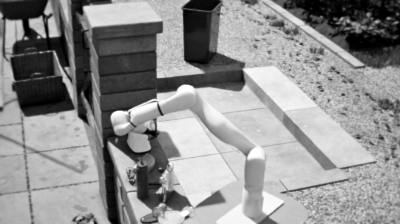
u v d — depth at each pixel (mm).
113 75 2760
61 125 4112
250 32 5788
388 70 5018
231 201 2703
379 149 3764
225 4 6658
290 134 4111
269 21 6142
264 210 2630
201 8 5133
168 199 2423
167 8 6438
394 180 3427
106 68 2729
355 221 3054
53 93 4389
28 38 5736
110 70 2741
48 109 4331
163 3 6613
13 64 4692
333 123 4058
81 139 3944
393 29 5848
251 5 6663
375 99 4471
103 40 2661
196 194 3231
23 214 3155
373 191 3317
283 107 4261
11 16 5164
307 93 4522
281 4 6699
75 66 4047
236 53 5245
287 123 4163
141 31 2673
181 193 2476
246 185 2518
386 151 3742
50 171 3567
